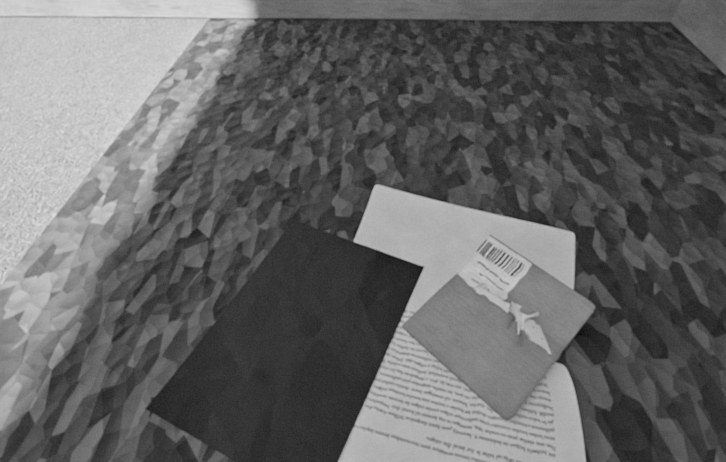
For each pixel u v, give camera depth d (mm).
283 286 351
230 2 706
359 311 333
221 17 728
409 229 391
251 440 270
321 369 301
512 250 347
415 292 345
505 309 323
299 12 714
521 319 318
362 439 270
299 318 330
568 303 318
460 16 706
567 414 279
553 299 322
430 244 379
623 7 680
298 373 300
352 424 276
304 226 396
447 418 278
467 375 294
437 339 312
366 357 307
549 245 376
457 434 271
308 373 300
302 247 378
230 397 289
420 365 303
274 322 328
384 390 291
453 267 361
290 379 297
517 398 282
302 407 284
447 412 281
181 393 291
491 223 395
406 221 398
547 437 269
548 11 691
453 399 286
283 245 380
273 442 269
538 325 318
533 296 328
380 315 330
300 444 268
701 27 623
